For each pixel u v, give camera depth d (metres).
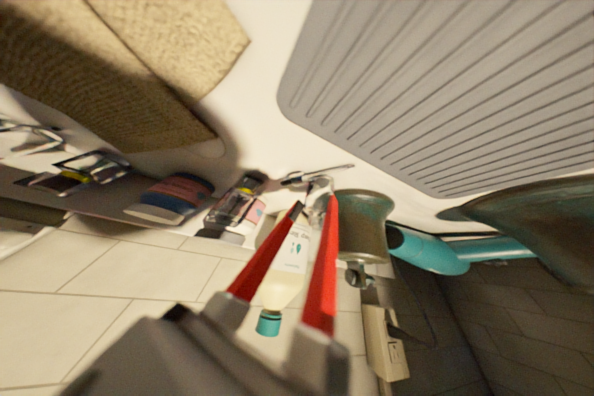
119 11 0.067
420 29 0.058
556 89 0.067
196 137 0.130
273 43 0.070
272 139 0.124
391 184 0.153
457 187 0.136
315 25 0.061
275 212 0.299
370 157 0.122
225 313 0.057
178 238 0.229
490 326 0.424
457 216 0.191
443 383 0.315
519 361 0.366
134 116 0.116
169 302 0.185
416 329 0.367
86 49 0.079
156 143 0.140
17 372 0.120
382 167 0.130
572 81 0.064
